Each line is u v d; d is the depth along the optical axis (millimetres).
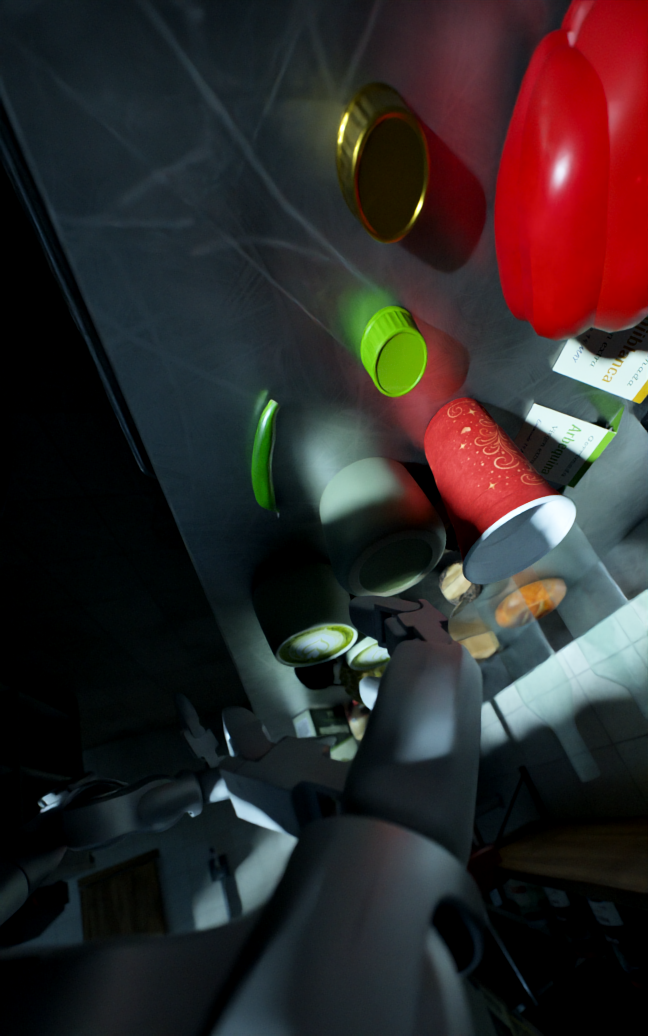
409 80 129
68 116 111
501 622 645
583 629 697
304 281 165
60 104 109
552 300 155
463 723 114
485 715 1117
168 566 1430
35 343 766
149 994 66
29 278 689
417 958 67
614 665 669
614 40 111
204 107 118
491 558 273
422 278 181
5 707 1508
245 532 280
